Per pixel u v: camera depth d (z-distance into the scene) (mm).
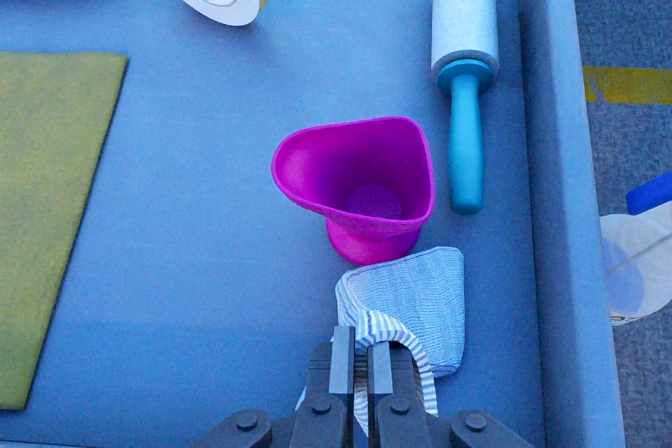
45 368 371
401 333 168
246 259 397
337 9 489
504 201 409
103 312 385
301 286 388
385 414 135
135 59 473
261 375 364
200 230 408
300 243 401
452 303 356
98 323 382
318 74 461
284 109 448
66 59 466
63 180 421
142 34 484
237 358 369
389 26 479
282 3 494
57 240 402
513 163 422
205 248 402
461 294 362
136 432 353
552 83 372
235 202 416
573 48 377
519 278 385
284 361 368
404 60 464
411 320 350
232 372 366
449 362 347
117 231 409
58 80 458
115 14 495
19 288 387
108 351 374
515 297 380
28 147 434
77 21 493
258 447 127
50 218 409
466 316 376
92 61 463
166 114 450
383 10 487
